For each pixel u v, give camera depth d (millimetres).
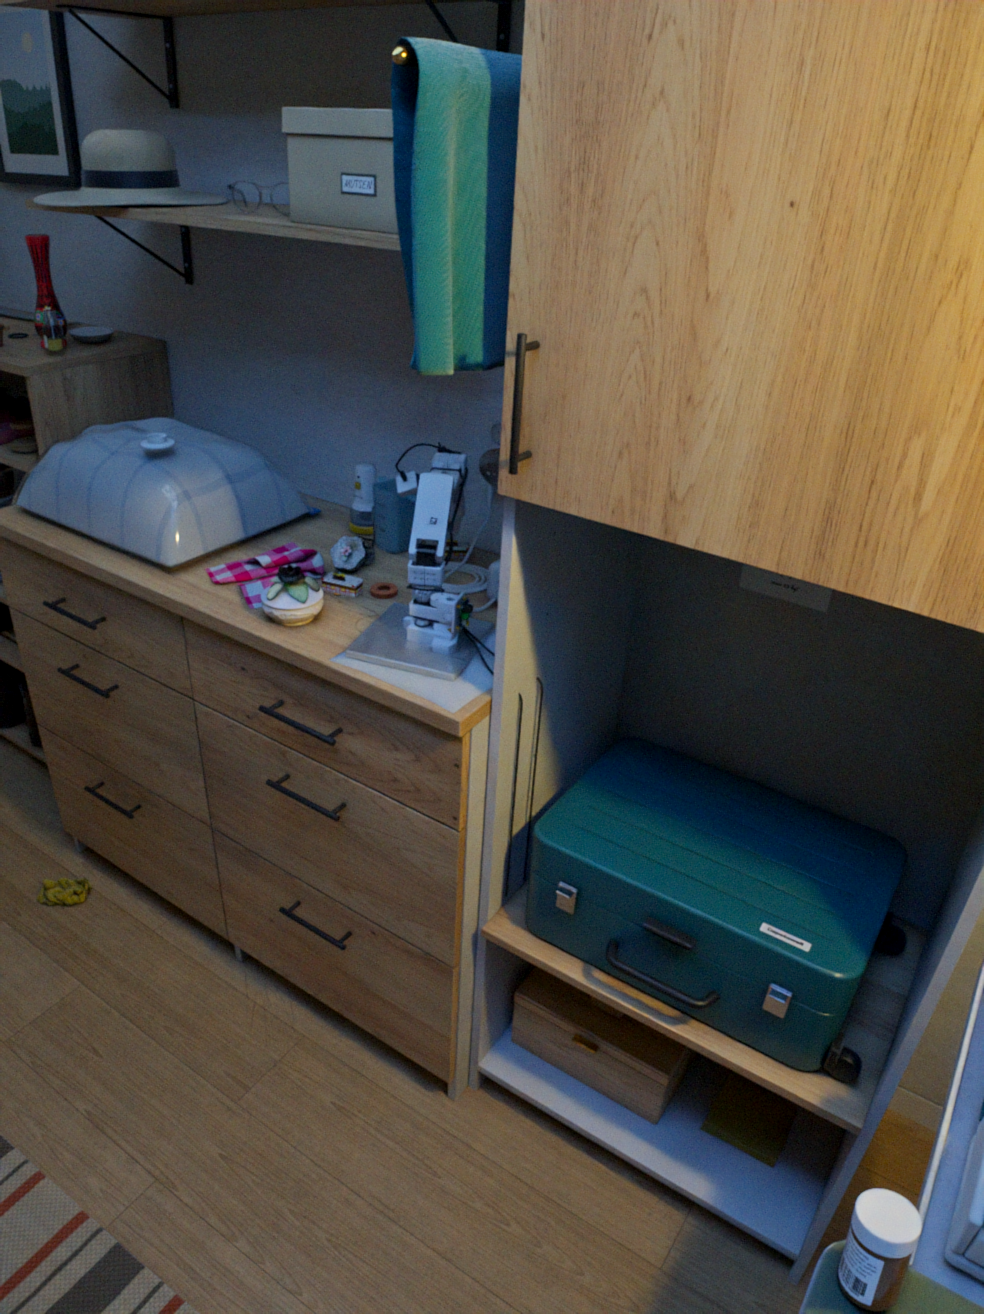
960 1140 792
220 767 1688
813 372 868
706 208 861
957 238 755
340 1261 1479
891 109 742
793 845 1414
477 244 1009
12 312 2238
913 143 744
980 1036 891
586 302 968
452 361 1018
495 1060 1737
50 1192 1536
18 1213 1499
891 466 863
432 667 1351
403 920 1556
